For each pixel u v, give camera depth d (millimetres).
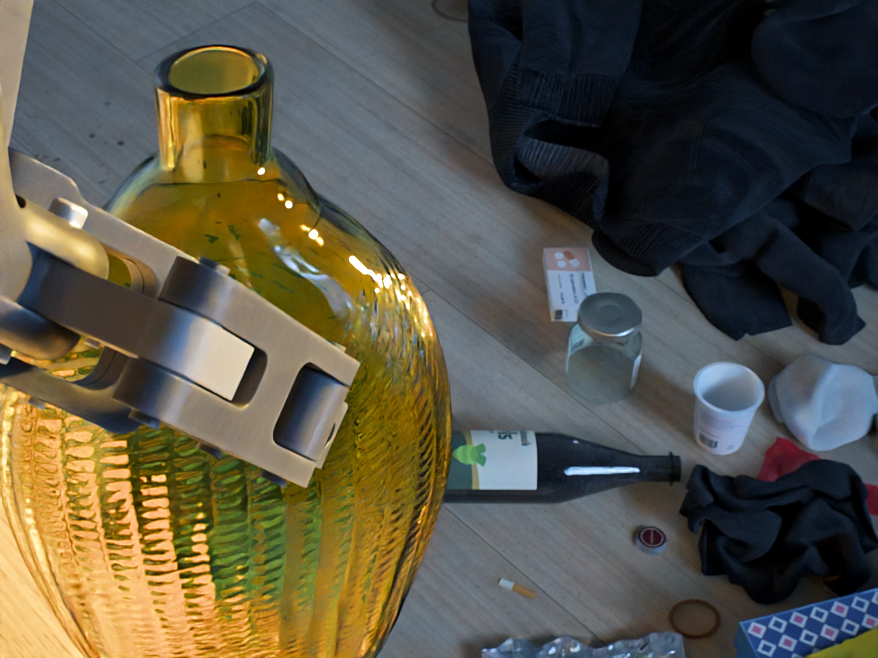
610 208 1916
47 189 298
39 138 2040
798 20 1925
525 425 1734
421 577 1602
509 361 1795
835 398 1736
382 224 1941
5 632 668
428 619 1570
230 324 271
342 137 2047
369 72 2135
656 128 1948
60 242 276
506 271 1890
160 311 268
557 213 1957
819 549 1614
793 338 1823
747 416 1665
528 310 1848
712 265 1842
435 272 1887
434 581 1599
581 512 1657
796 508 1652
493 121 1994
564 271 1861
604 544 1631
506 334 1823
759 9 1991
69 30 2190
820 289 1801
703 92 1939
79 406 306
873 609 1503
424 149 2033
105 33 2186
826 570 1588
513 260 1902
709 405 1659
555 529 1643
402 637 1556
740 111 1856
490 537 1635
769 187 1822
